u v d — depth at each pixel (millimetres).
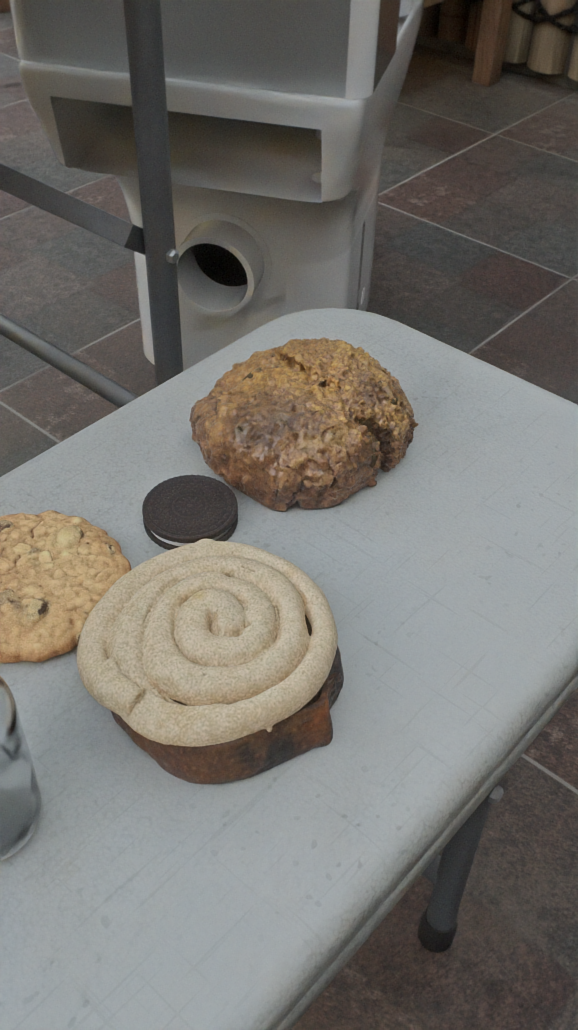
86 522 457
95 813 359
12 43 2279
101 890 337
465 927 776
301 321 606
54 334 1387
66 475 496
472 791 383
